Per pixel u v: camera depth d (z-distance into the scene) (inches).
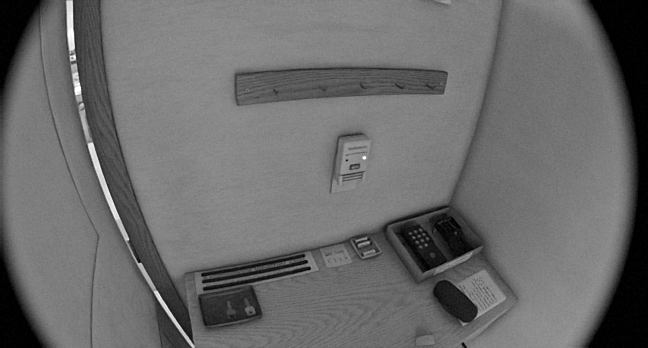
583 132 18.11
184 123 20.84
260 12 18.24
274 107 22.86
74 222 13.71
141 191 22.42
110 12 13.86
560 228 21.79
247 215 27.98
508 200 29.10
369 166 29.90
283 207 28.98
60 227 11.61
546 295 22.94
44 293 7.92
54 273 9.56
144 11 15.02
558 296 21.16
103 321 13.61
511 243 28.84
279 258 32.52
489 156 31.34
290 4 18.58
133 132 19.50
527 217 26.39
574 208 19.97
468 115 31.11
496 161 30.34
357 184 30.73
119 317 16.63
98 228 17.51
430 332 25.05
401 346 23.96
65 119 13.79
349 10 20.18
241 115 22.25
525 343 24.81
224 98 20.98
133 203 22.19
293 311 27.11
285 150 25.44
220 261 30.28
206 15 17.00
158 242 25.98
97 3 12.67
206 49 18.41
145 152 20.78
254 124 23.08
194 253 28.38
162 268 27.40
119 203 21.62
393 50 23.39
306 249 33.84
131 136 19.59
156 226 24.90
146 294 25.97
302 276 30.78
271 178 26.56
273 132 24.08
